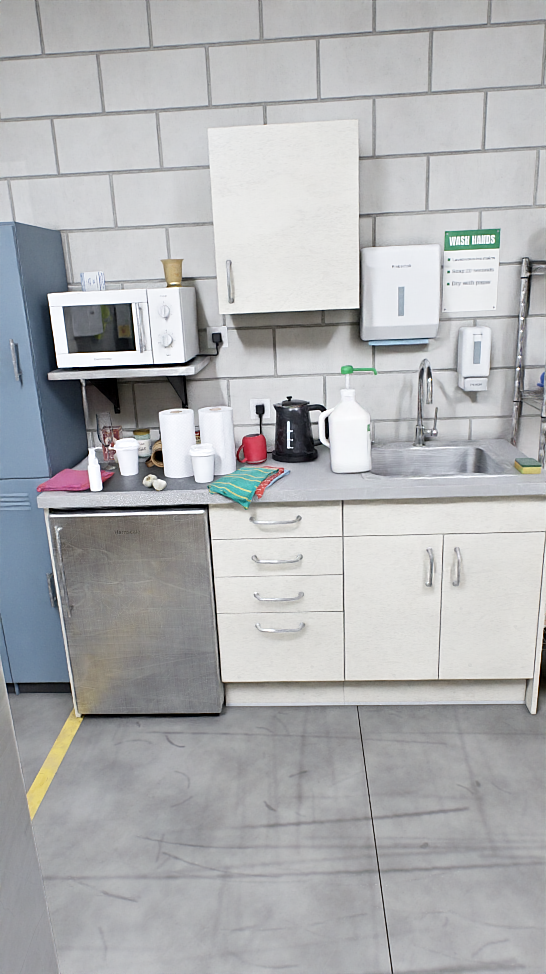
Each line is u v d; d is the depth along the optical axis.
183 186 2.490
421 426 2.618
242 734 2.378
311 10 2.301
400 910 1.687
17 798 0.150
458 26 2.299
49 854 1.906
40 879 0.162
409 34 2.309
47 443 2.357
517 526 2.204
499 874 1.775
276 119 2.408
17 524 2.432
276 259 2.267
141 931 1.664
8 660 2.612
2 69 2.403
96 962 1.592
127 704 2.441
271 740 2.339
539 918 1.649
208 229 2.531
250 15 2.315
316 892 1.748
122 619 2.336
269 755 2.265
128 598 2.310
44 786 2.170
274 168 2.182
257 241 2.253
